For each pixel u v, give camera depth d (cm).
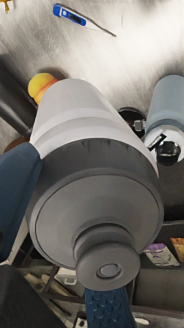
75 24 45.2
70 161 8.7
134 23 42.0
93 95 16.3
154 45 43.4
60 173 8.5
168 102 36.4
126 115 54.6
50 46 49.7
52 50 50.2
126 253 7.5
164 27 41.0
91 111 12.6
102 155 8.8
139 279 233.9
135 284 225.5
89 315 9.7
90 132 9.9
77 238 8.5
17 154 6.7
